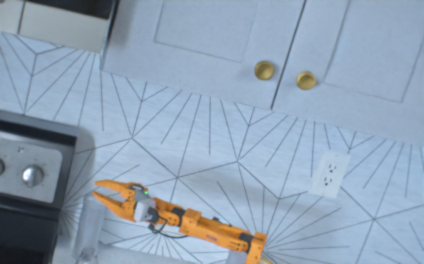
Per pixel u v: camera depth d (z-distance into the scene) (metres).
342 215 1.846
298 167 1.790
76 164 1.741
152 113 1.712
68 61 1.653
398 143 1.790
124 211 1.476
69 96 1.681
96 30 1.230
